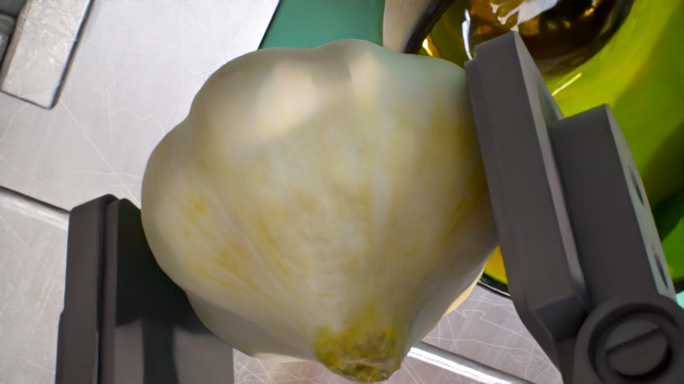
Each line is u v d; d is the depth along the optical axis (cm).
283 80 14.9
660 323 12.6
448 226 15.2
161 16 29.5
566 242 13.3
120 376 15.2
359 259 14.8
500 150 14.1
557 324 13.1
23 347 34.0
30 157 31.2
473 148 15.2
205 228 15.2
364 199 14.8
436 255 15.3
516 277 13.3
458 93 15.4
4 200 31.9
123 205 16.8
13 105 30.6
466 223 15.4
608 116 14.8
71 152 31.2
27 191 31.7
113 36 29.7
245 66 15.1
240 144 14.7
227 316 15.9
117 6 29.4
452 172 15.0
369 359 15.1
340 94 14.8
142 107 30.6
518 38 15.2
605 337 12.8
